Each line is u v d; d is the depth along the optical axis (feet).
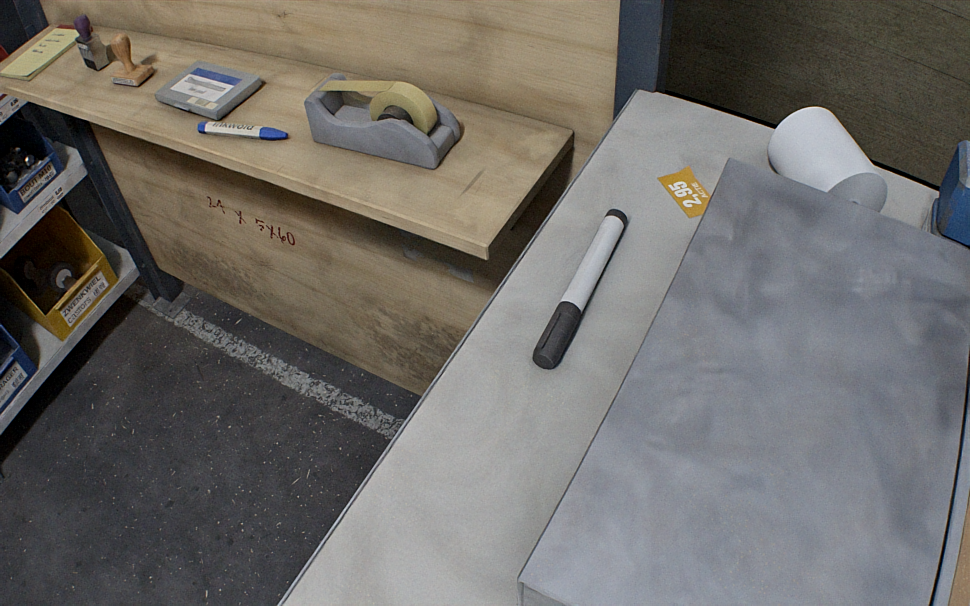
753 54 5.978
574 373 1.487
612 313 1.580
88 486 4.595
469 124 2.470
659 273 1.646
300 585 1.223
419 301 3.722
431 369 4.190
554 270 1.668
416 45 2.488
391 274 3.672
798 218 1.386
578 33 2.129
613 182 1.850
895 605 0.880
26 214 4.231
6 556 4.214
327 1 2.525
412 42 2.486
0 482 4.581
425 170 2.324
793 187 1.445
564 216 1.778
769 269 1.303
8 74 3.128
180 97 2.651
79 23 2.815
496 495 1.325
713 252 1.336
